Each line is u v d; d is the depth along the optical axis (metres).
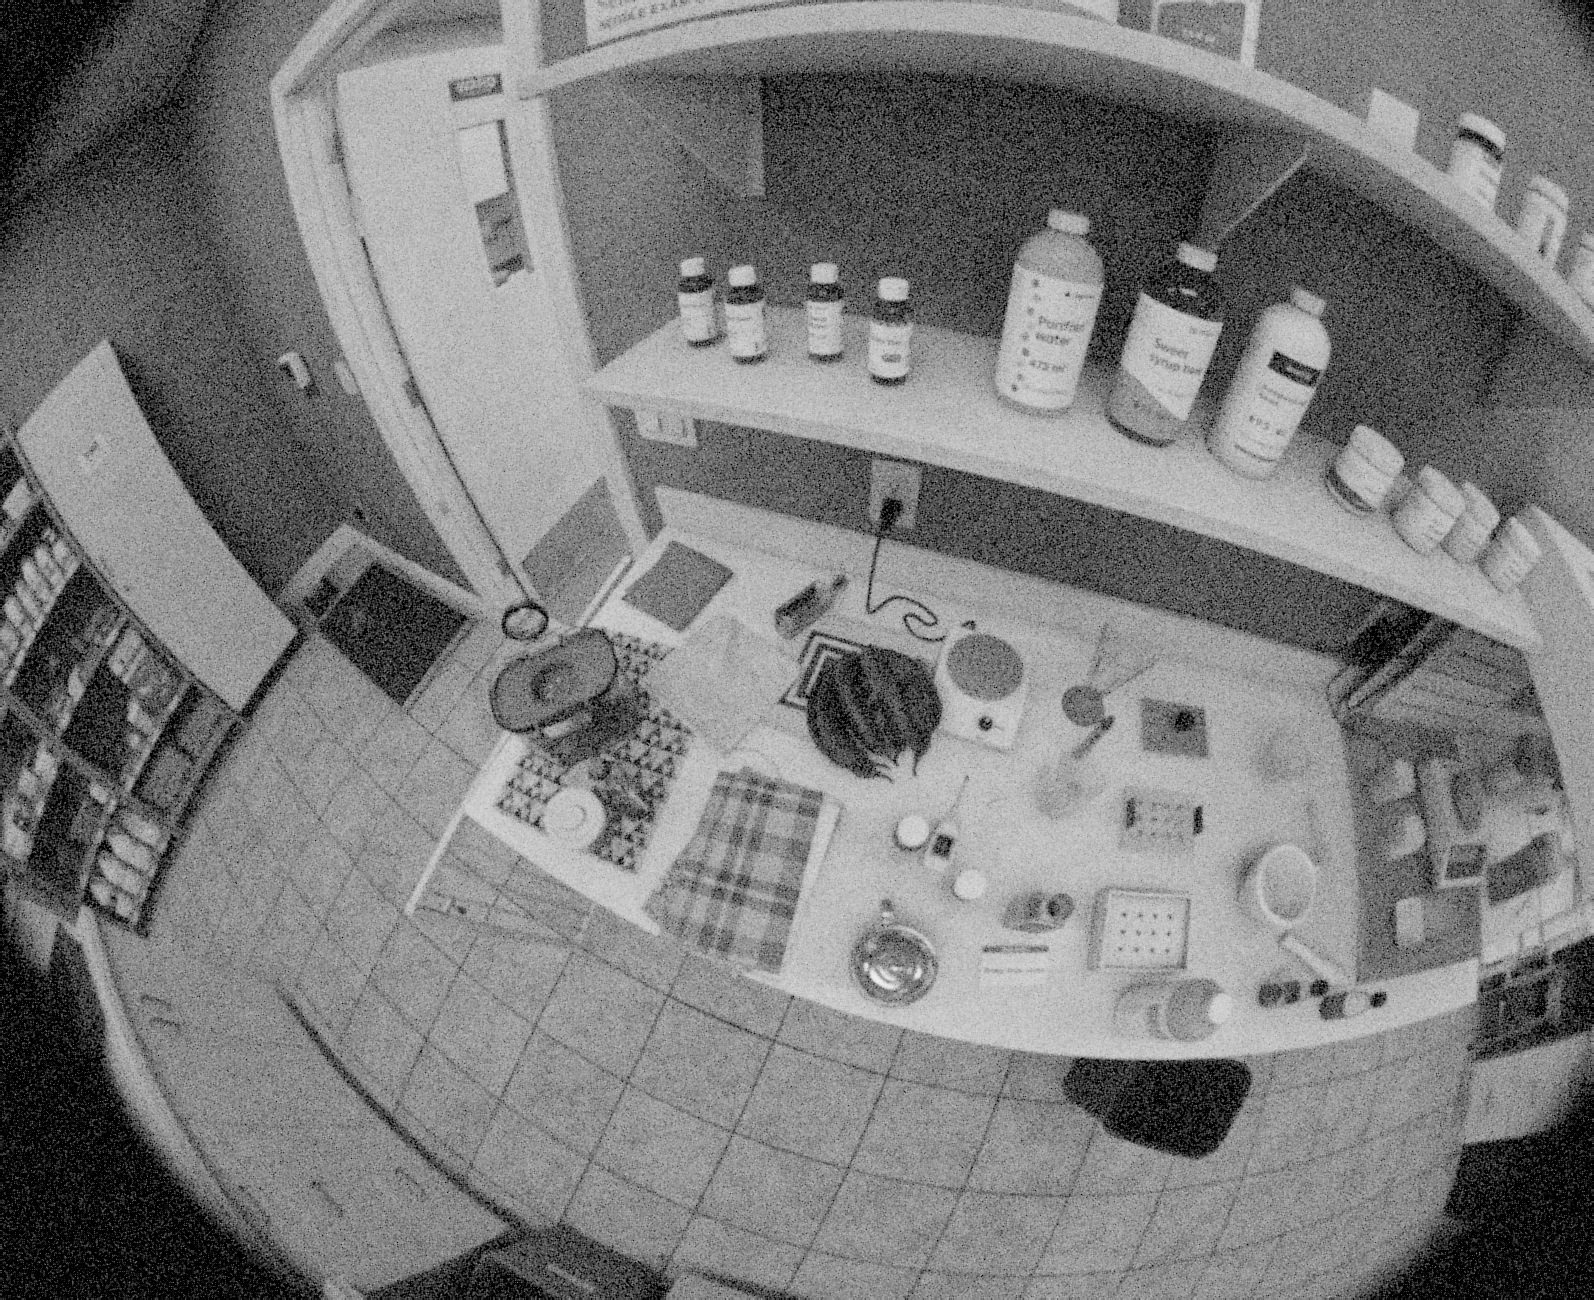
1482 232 0.105
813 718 0.660
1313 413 0.432
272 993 0.561
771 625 0.803
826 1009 1.035
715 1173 0.661
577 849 0.496
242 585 1.307
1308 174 0.274
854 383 0.447
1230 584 0.637
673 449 0.831
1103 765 0.634
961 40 0.197
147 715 0.760
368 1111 0.443
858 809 0.605
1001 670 0.686
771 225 0.520
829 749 0.610
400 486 1.396
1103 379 0.478
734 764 0.640
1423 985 0.263
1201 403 0.462
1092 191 0.388
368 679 1.584
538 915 1.141
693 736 0.666
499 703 0.540
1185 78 0.158
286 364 1.053
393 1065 0.650
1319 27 0.161
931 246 0.487
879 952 0.412
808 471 0.771
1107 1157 0.630
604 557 2.155
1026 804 0.603
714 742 0.660
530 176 0.521
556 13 0.344
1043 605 0.775
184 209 0.610
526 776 0.602
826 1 0.209
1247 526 0.328
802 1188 0.645
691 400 0.430
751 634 0.785
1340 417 0.416
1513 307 0.199
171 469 0.866
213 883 0.774
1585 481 0.207
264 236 0.730
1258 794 0.572
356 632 1.736
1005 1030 0.405
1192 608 0.693
